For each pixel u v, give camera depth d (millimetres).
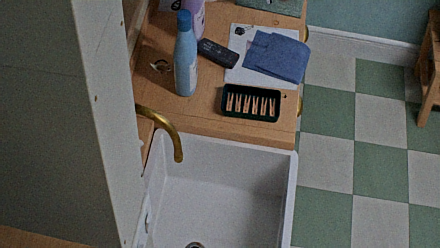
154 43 2208
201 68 2140
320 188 2939
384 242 2768
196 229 2069
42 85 782
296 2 2337
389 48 3344
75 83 766
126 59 941
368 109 3224
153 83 2098
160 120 1534
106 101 858
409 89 3311
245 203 2130
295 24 2274
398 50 3337
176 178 2186
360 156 3048
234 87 2058
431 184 2952
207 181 2172
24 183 972
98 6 764
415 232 2796
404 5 3129
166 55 2174
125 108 973
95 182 925
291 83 2104
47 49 730
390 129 3149
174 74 2018
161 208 2115
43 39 718
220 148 2027
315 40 3410
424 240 2771
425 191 2929
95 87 797
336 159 3037
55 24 696
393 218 2842
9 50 744
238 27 2253
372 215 2852
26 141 883
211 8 2317
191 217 2096
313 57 3436
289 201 1884
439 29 3013
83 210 995
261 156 2017
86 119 816
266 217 2099
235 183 2150
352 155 3051
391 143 3097
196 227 2074
